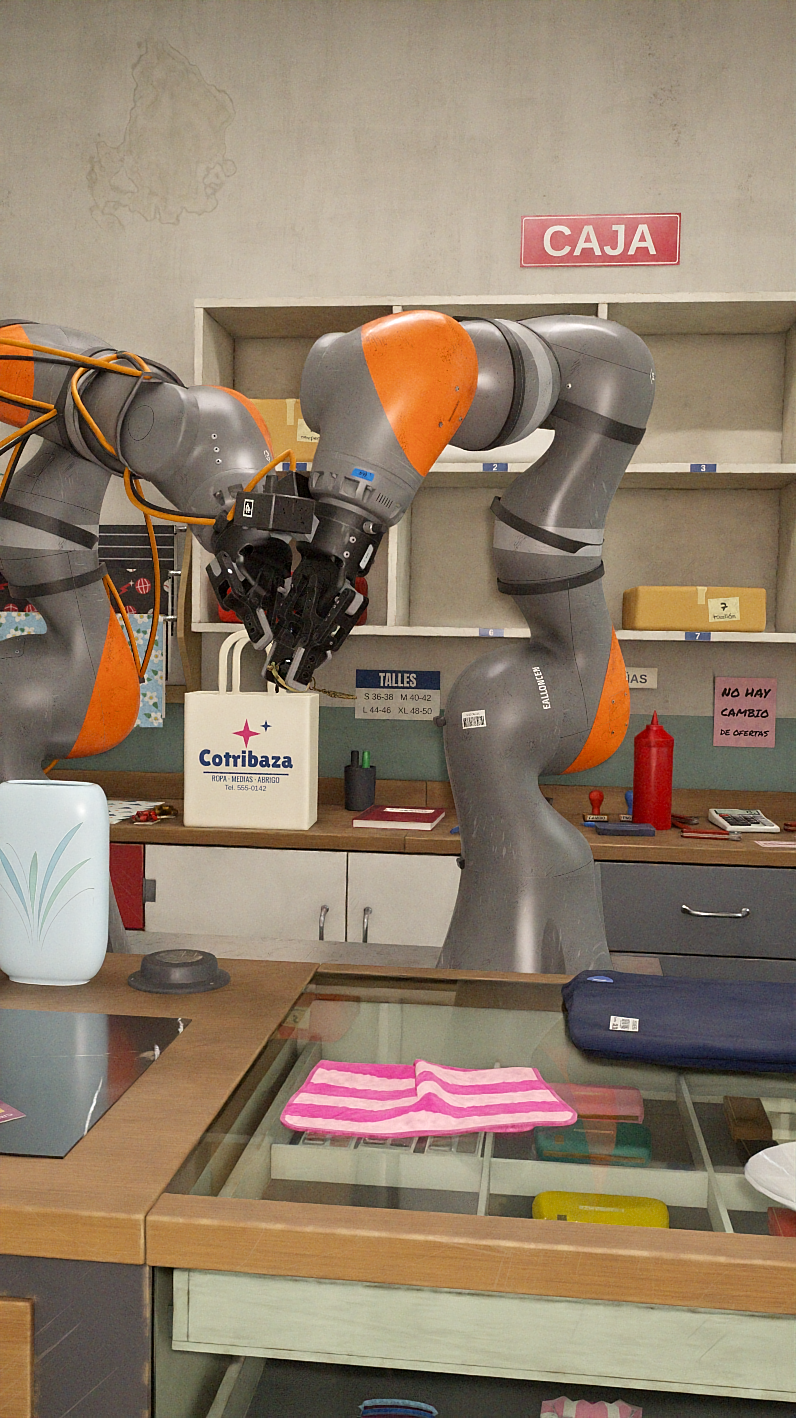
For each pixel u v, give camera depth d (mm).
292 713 2465
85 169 2864
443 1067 1016
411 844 2413
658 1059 1055
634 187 2729
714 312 2544
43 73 2862
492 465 2531
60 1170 837
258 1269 767
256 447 1333
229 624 2612
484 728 1557
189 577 2779
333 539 1181
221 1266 770
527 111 2745
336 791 2863
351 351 1184
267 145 2814
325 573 1197
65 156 2868
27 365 1518
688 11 2695
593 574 1558
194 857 2465
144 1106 953
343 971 1352
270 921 2455
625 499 2762
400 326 1177
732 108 2696
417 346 1167
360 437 1172
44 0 2852
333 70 2788
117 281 2871
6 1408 794
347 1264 760
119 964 1363
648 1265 740
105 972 1329
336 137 2796
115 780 2921
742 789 2777
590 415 1484
